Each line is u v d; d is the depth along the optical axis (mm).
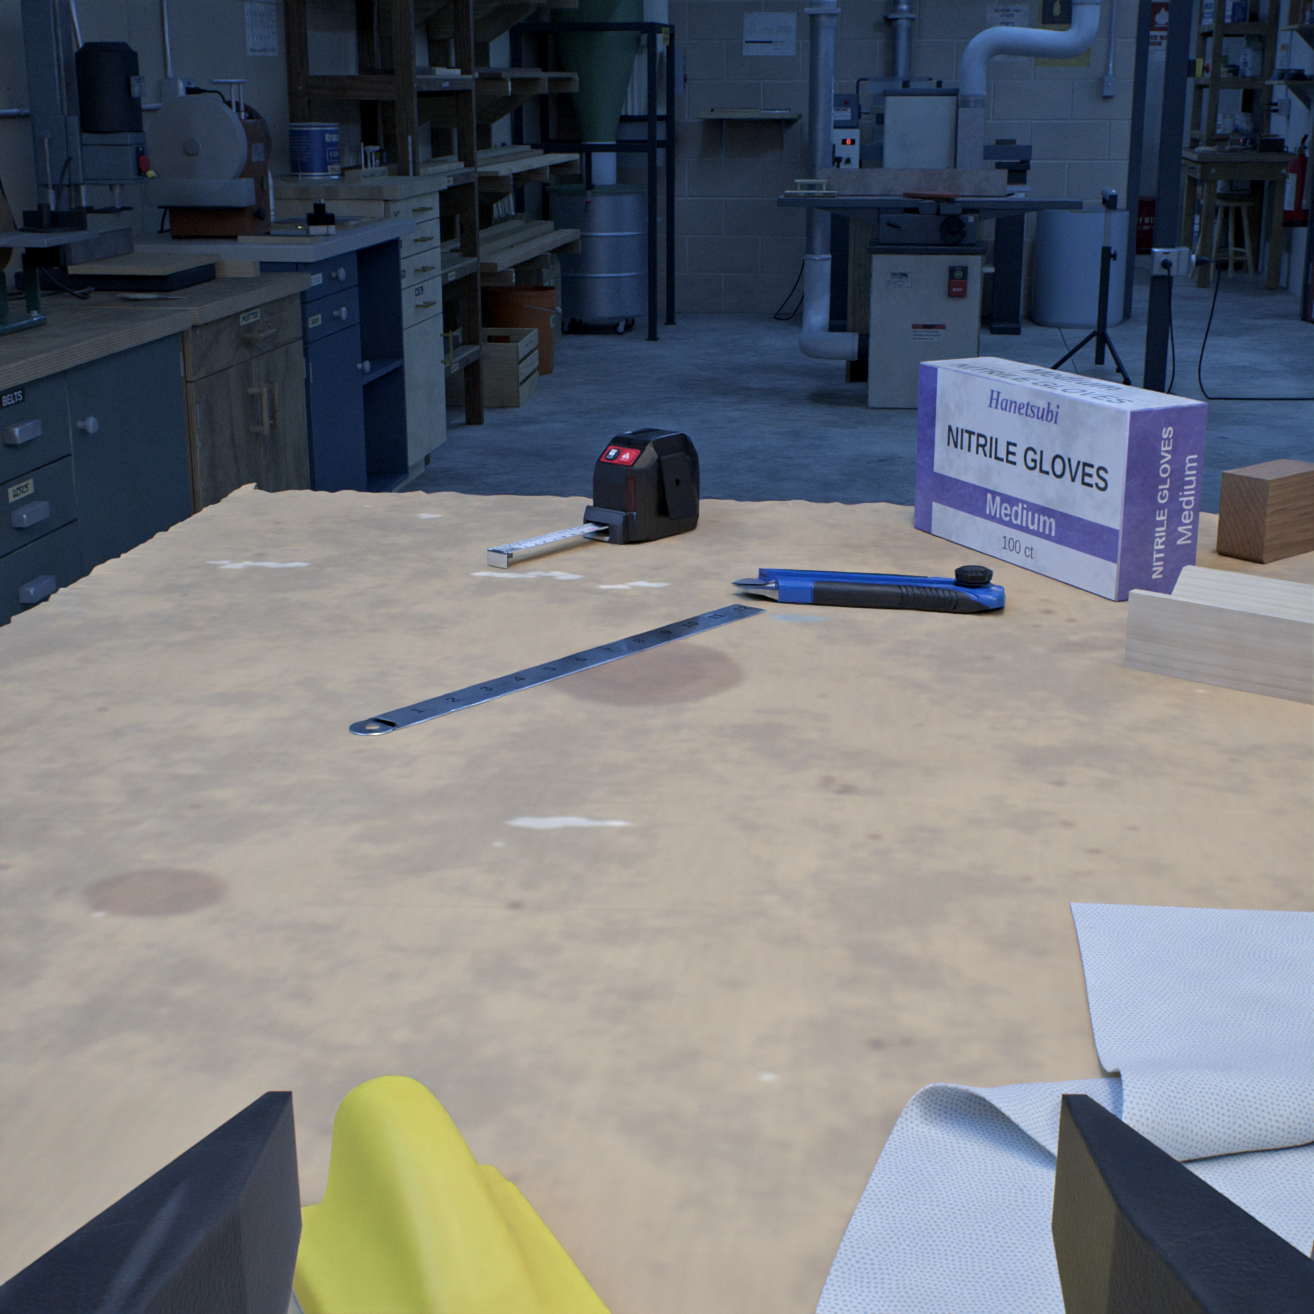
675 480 1426
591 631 1196
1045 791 928
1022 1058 676
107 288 4315
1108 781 941
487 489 6175
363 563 1365
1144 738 1002
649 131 9366
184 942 768
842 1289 546
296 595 1281
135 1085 659
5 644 1172
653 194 9447
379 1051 682
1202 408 1249
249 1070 669
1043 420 1304
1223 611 1075
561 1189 597
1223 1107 609
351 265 5133
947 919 787
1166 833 876
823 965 747
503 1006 715
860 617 1226
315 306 4853
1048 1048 683
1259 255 12997
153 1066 672
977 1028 697
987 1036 692
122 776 950
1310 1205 586
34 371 3311
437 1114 543
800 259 10612
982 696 1070
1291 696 1060
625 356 9091
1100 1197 110
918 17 10179
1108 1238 108
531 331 8087
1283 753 979
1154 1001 715
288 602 1264
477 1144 622
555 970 743
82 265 4291
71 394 3512
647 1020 704
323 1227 542
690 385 8237
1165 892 813
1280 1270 98
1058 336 9753
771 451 6788
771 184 10523
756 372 8593
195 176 4834
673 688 1085
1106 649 1157
